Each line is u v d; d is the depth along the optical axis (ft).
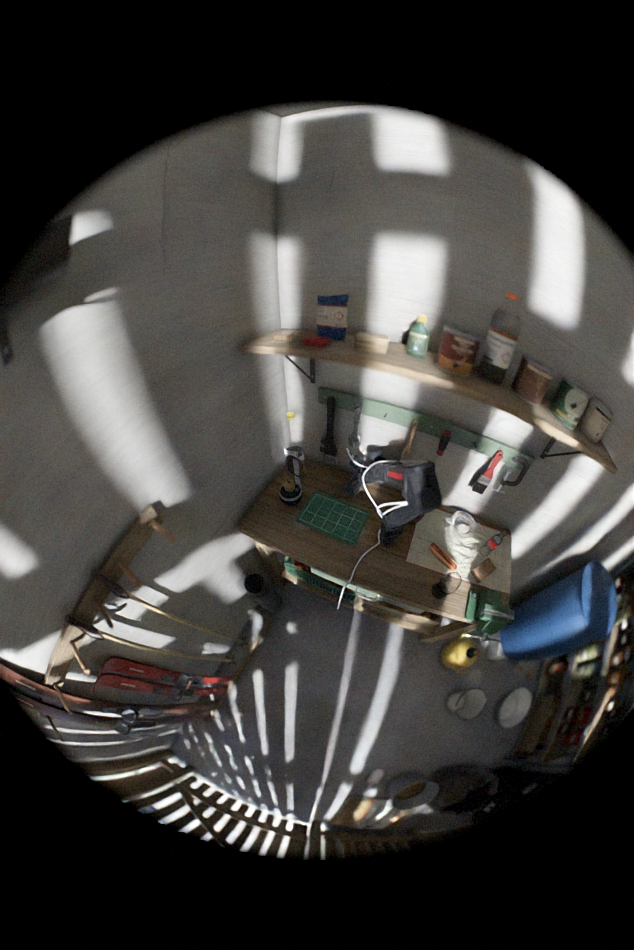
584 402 1.068
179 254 0.979
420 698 3.363
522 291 1.156
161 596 2.076
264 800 1.308
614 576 2.169
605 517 1.889
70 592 0.958
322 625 4.662
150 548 1.851
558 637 2.009
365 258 1.630
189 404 1.859
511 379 1.833
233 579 3.580
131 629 1.632
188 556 2.427
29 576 0.571
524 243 0.758
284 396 3.313
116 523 1.432
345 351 1.836
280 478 3.773
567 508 2.299
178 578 2.320
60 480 0.878
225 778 1.664
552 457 2.061
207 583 2.909
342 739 2.800
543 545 2.951
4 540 0.380
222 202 0.864
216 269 1.368
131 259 0.678
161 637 2.107
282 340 2.088
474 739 2.245
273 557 4.111
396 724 2.981
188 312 1.399
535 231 0.565
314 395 3.160
